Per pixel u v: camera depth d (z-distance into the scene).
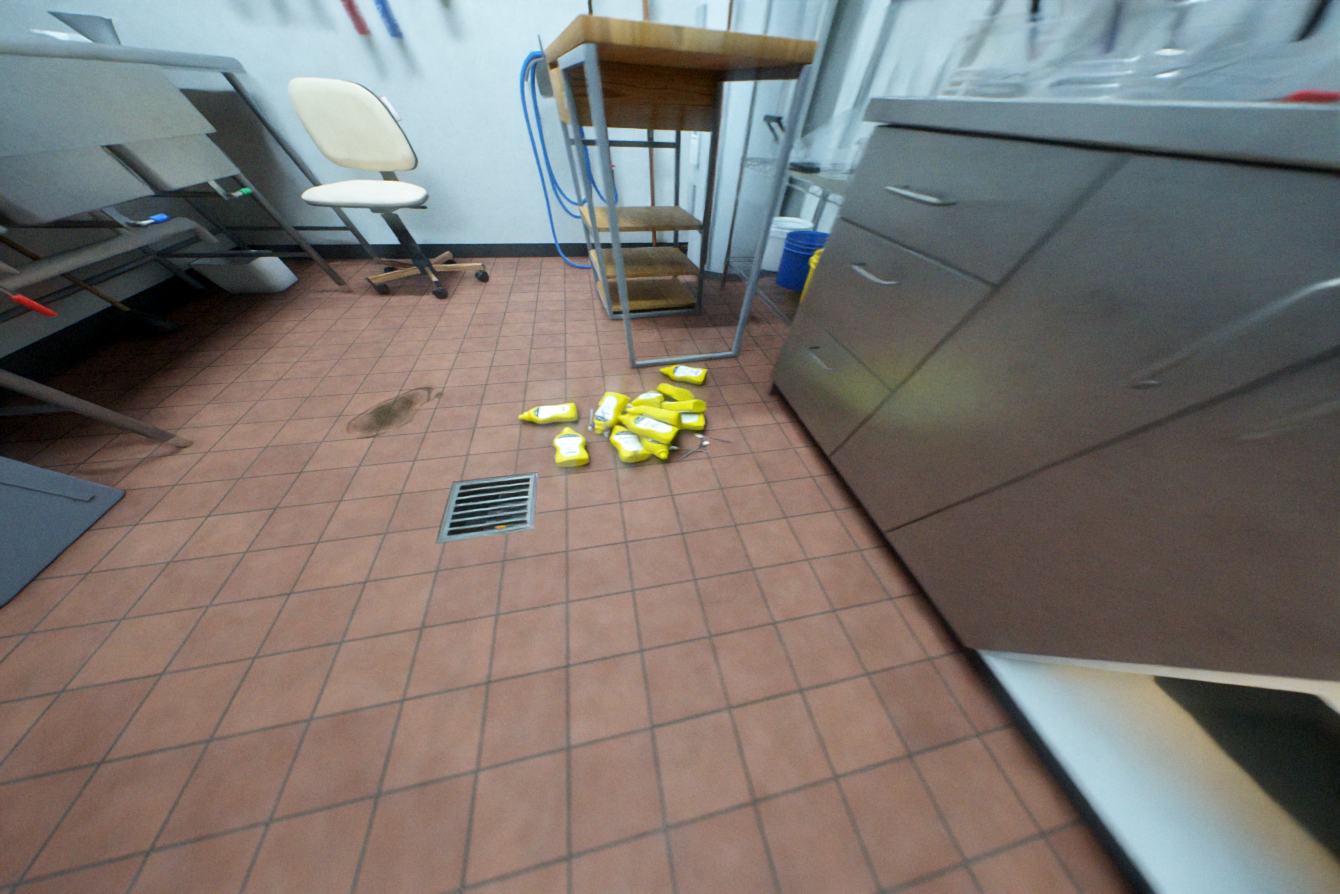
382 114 1.373
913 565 0.712
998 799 0.557
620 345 1.512
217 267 1.564
